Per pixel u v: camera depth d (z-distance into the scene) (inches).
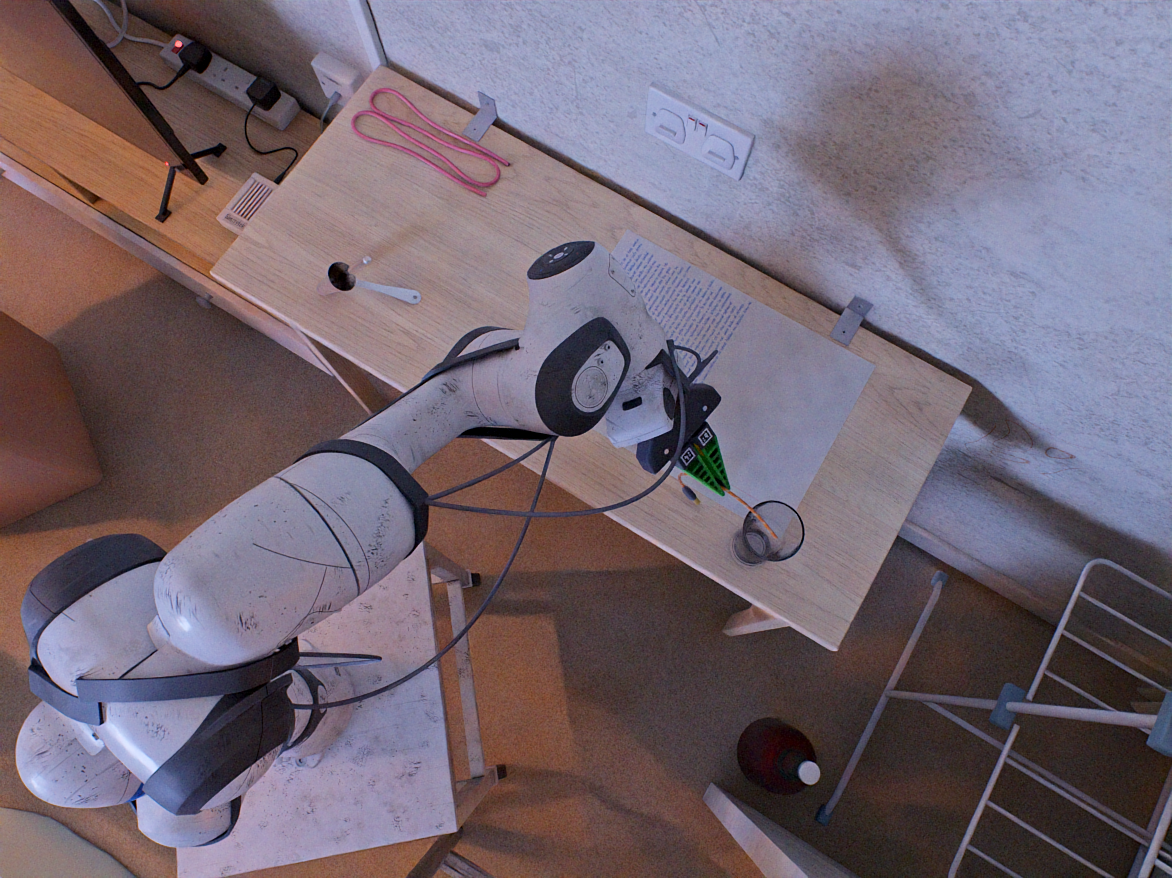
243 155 61.25
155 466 72.91
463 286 45.85
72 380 74.89
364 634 47.95
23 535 71.08
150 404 74.42
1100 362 38.24
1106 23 24.65
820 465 43.46
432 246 46.47
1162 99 25.74
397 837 45.11
